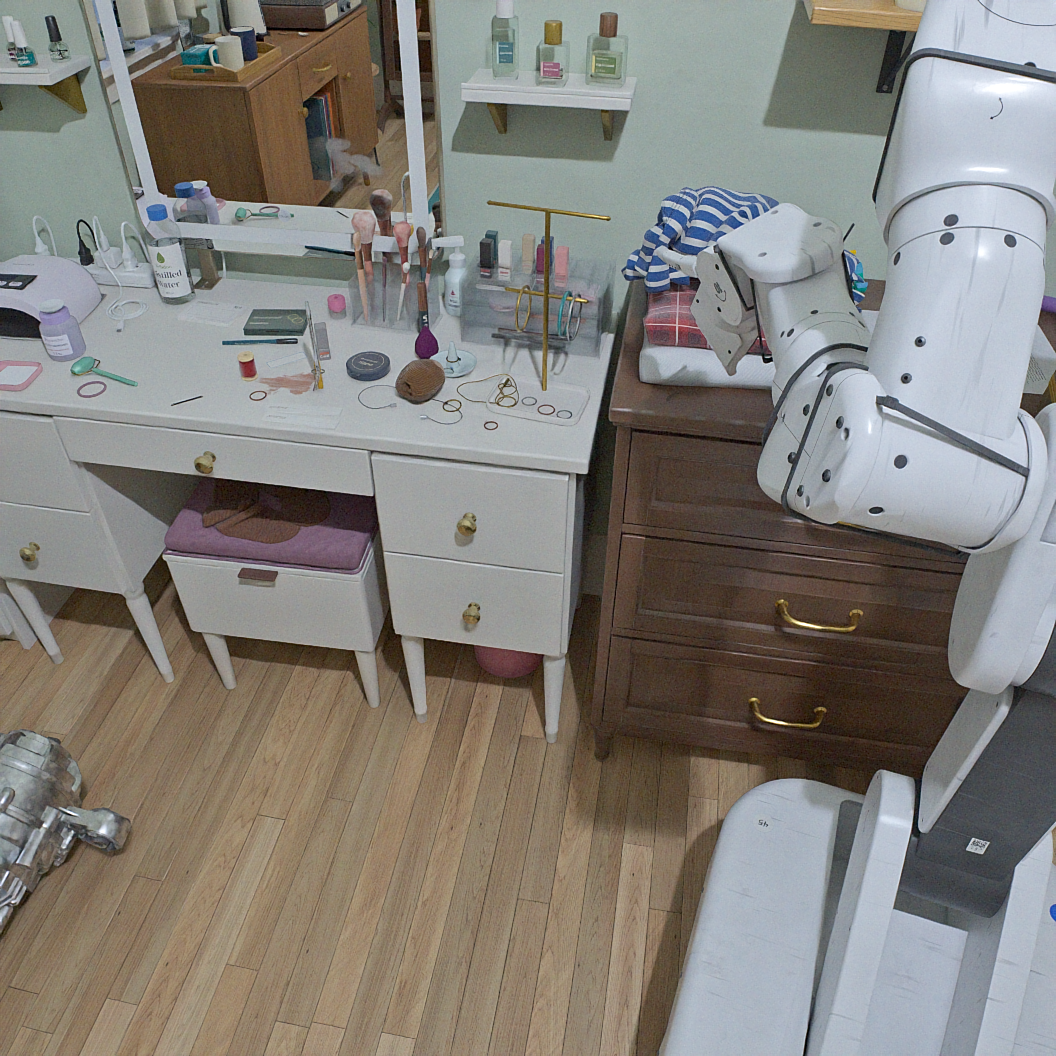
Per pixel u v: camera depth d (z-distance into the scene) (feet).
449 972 4.812
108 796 5.598
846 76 4.334
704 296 2.906
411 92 4.548
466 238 5.261
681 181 4.823
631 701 5.339
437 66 4.498
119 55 4.663
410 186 4.884
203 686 6.269
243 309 5.274
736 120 4.565
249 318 5.141
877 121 4.443
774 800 4.232
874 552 4.262
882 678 4.801
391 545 4.812
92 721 6.030
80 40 4.854
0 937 4.900
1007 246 1.538
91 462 4.801
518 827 5.475
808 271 2.314
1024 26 1.531
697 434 3.989
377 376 4.715
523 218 5.120
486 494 4.456
